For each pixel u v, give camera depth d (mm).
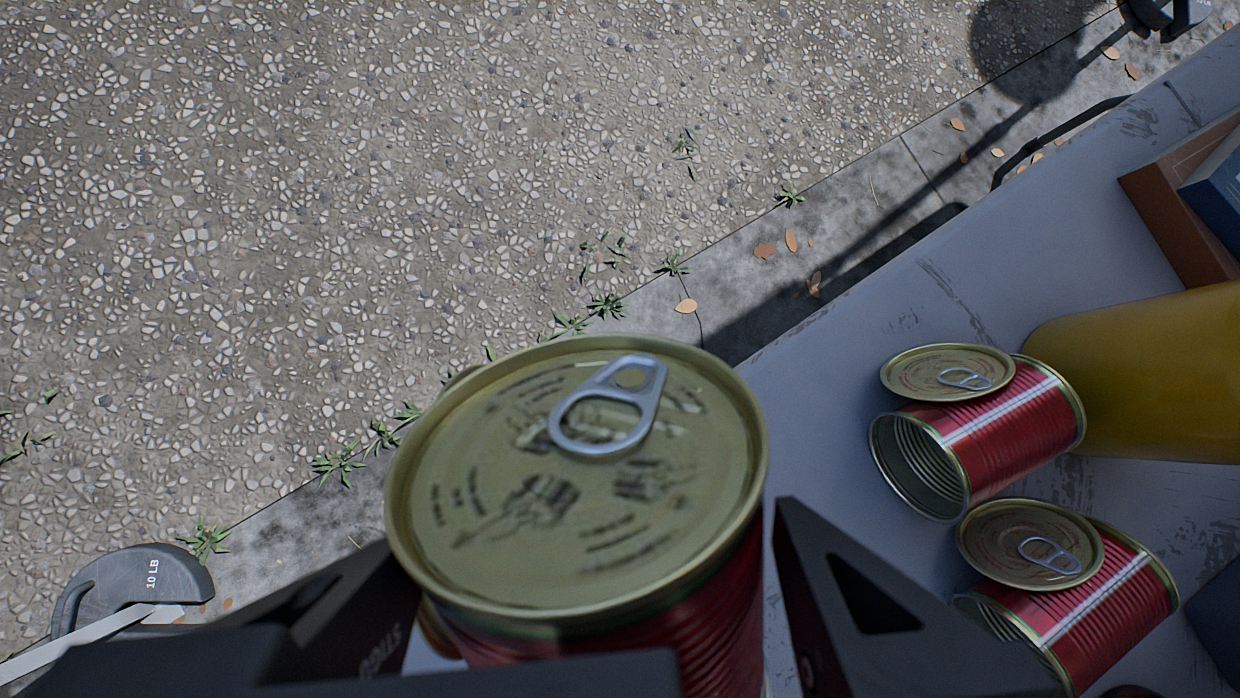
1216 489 495
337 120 1170
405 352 1120
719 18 1349
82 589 906
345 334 1108
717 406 133
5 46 1092
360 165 1163
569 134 1244
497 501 118
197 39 1151
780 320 1252
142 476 1017
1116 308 425
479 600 98
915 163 1369
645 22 1316
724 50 1337
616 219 1231
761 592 135
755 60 1346
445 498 121
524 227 1196
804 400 449
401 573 119
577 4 1296
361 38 1204
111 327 1046
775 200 1298
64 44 1110
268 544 1030
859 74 1386
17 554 970
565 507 115
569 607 90
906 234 1335
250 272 1098
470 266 1166
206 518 1022
